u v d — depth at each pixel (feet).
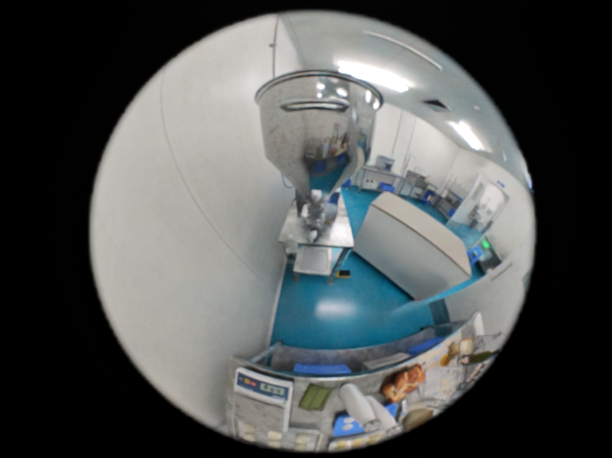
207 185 0.892
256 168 1.870
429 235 2.011
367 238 3.686
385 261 3.440
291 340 2.395
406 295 3.172
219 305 1.051
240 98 0.751
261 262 2.503
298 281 3.879
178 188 0.540
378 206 2.812
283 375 0.624
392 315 2.738
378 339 2.229
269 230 2.921
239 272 1.634
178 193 0.552
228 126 0.861
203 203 0.886
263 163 2.088
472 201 3.676
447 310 1.637
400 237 2.620
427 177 7.759
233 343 1.060
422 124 4.361
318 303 3.320
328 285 3.794
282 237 2.124
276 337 2.421
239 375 0.441
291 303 3.295
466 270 1.100
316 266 1.816
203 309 0.769
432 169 7.160
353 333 2.514
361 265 4.355
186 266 0.674
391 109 4.520
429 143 5.376
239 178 1.452
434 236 1.983
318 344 2.325
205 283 0.899
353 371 1.348
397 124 5.366
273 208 3.062
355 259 4.577
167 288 0.408
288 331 2.602
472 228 6.348
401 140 6.337
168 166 0.370
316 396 0.394
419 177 8.309
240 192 1.551
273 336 2.433
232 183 1.320
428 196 8.690
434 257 1.888
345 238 2.125
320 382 0.570
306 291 3.629
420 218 2.537
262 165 2.067
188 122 0.346
